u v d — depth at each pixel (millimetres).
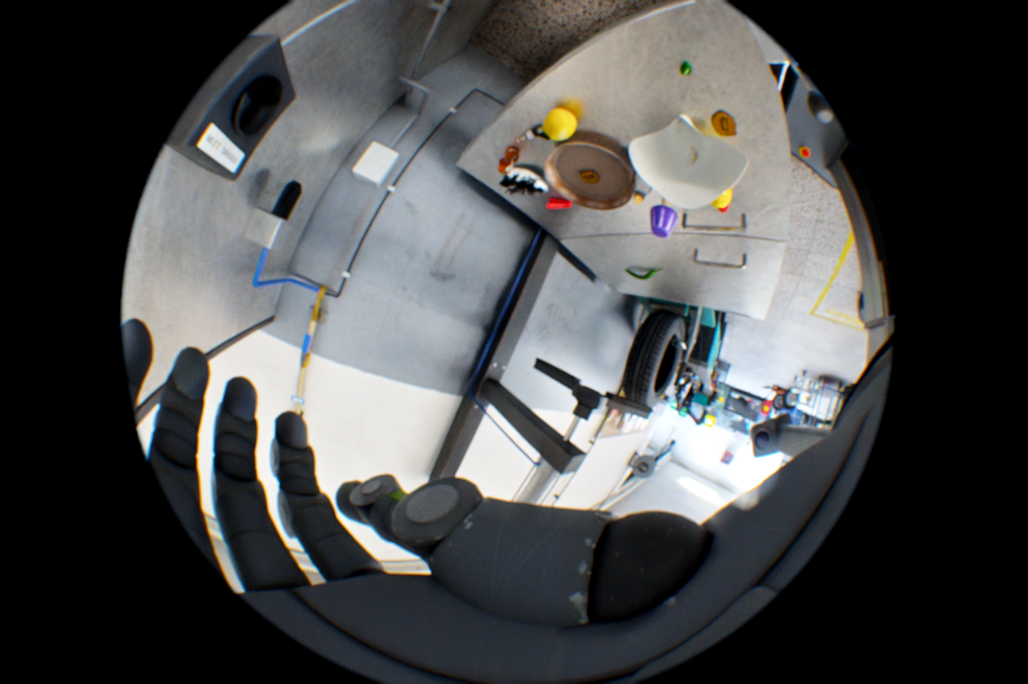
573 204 554
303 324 516
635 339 1014
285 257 401
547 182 506
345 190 501
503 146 426
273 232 227
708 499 3053
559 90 229
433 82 507
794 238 497
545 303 1004
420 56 286
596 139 306
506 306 813
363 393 662
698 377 1578
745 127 104
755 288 376
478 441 972
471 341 850
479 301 833
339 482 629
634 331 1540
